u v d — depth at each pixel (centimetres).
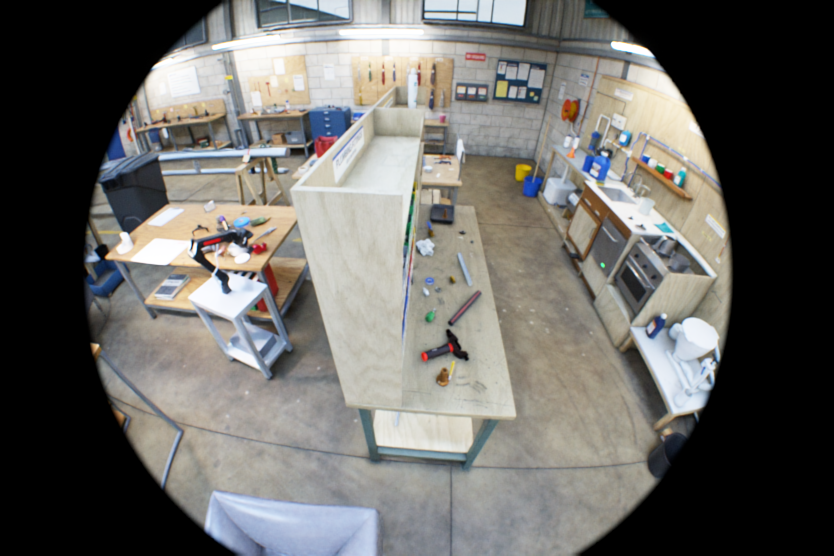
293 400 202.7
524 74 522.0
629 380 215.6
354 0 477.9
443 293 163.0
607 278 260.2
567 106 428.4
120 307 262.8
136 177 268.6
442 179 317.1
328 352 235.6
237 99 589.6
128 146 661.7
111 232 379.2
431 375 123.6
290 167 562.2
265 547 95.6
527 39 482.8
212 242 161.3
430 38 493.8
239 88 574.2
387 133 129.8
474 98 555.8
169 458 159.5
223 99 589.6
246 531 93.3
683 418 184.6
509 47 495.8
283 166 567.2
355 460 173.5
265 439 180.1
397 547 137.7
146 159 283.8
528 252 350.7
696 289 190.4
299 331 251.4
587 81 391.9
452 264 183.7
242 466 165.5
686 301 199.0
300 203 57.3
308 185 61.4
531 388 213.3
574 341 247.4
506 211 432.0
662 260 210.1
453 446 163.6
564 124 476.3
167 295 242.2
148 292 282.2
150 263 205.8
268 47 520.5
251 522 93.0
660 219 244.0
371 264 66.0
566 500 153.4
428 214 234.1
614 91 317.7
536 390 212.0
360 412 124.7
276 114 557.0
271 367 222.8
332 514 96.3
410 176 92.6
